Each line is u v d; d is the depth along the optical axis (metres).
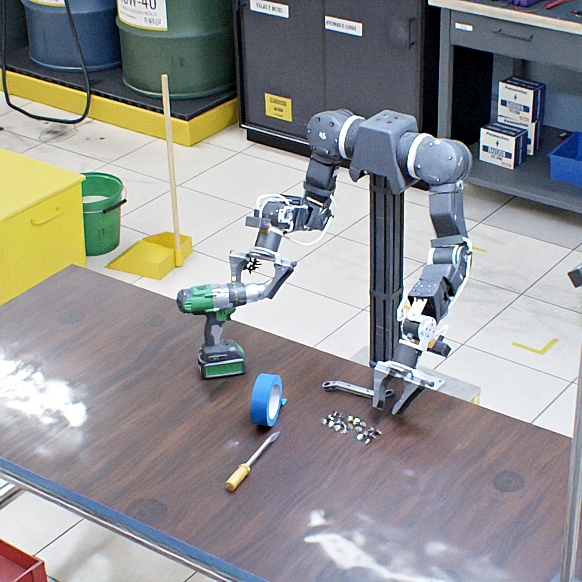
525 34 4.871
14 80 6.640
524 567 2.580
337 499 2.772
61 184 4.760
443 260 3.081
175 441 2.959
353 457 2.893
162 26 6.030
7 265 4.659
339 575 2.574
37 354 3.281
